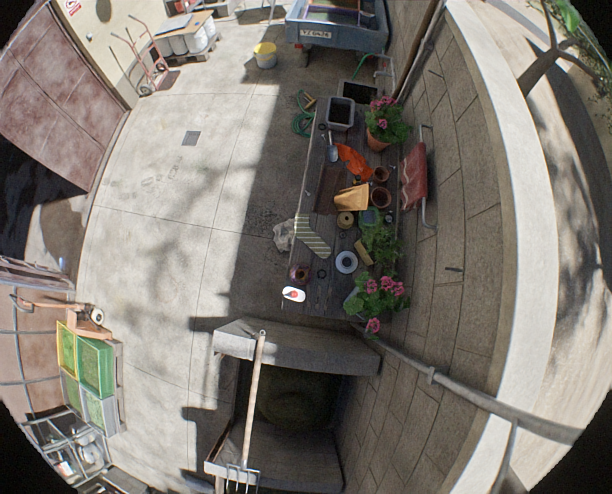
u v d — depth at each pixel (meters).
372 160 1.459
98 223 2.176
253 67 2.667
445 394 0.564
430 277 0.905
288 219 2.157
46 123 1.305
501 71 0.577
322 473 1.061
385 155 1.470
